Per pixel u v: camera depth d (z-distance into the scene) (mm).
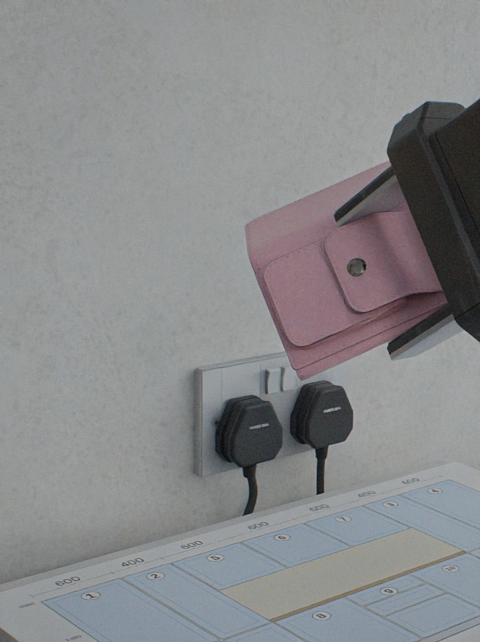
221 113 956
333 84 1023
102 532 963
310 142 1020
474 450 1241
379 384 1132
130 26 889
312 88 1010
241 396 1016
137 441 967
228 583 845
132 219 923
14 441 896
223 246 983
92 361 925
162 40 908
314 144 1023
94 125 886
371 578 864
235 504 1047
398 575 871
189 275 967
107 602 810
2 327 871
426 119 617
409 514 975
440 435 1202
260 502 1066
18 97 843
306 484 1097
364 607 822
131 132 907
